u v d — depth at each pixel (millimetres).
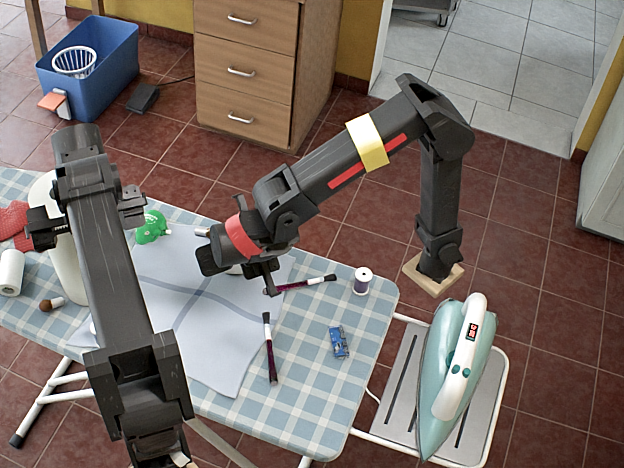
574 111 3037
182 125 2762
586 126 2652
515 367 2123
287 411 1041
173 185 2539
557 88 3146
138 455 822
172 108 2829
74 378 1789
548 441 1953
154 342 581
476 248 2441
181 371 596
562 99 3090
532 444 1946
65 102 2643
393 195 2583
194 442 1892
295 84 2390
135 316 601
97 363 563
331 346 1124
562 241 2493
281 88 2402
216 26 2298
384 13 2709
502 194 2632
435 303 2270
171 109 2824
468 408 1071
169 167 2600
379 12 2647
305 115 2635
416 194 2596
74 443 1853
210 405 1038
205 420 1940
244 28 2263
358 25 2730
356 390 1073
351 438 1935
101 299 609
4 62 2997
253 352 1105
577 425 1992
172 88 2917
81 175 698
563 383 2091
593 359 2156
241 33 2283
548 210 2595
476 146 2807
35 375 1982
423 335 1161
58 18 3258
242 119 2544
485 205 2585
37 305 1130
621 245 2503
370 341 1135
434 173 967
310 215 925
